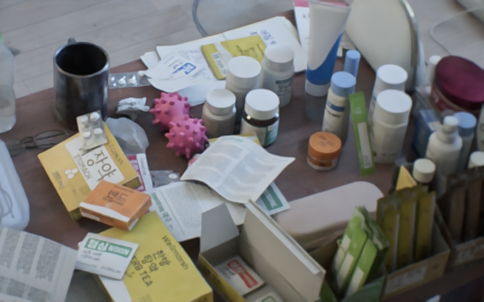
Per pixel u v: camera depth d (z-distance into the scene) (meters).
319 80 1.996
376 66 2.048
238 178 1.811
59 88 1.895
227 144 1.852
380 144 1.890
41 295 1.630
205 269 1.718
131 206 1.718
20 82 2.514
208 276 1.718
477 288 1.962
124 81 2.017
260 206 1.779
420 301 1.777
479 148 1.895
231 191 1.794
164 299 1.630
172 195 1.793
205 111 1.916
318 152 1.875
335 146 1.882
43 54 2.581
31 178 1.856
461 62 1.921
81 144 1.854
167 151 1.912
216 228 1.722
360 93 1.883
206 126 1.924
